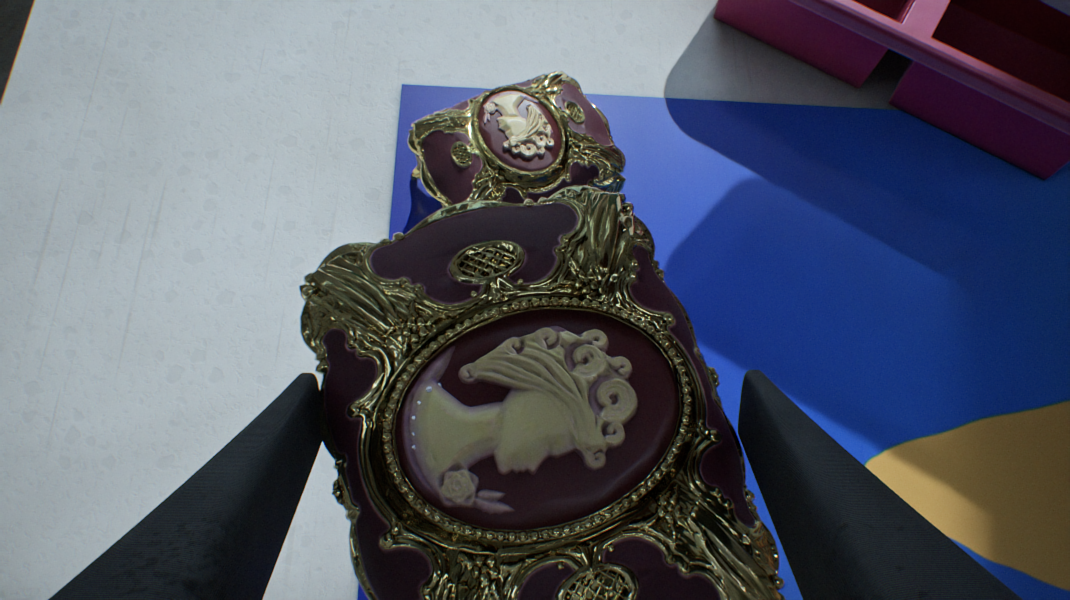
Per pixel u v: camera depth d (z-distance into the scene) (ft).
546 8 1.838
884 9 1.891
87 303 1.480
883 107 1.792
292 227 1.571
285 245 1.555
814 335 1.545
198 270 1.522
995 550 1.405
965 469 1.459
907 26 1.616
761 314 1.555
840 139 1.734
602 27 1.827
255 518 0.423
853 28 1.621
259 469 0.442
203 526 0.391
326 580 1.320
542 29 1.813
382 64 1.743
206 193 1.588
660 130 1.711
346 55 1.746
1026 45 1.875
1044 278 1.632
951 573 0.356
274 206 1.587
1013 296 1.610
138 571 0.360
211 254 1.537
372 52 1.754
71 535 1.320
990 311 1.593
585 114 1.466
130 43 1.718
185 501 0.409
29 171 1.580
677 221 1.625
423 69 1.745
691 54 1.814
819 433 0.468
